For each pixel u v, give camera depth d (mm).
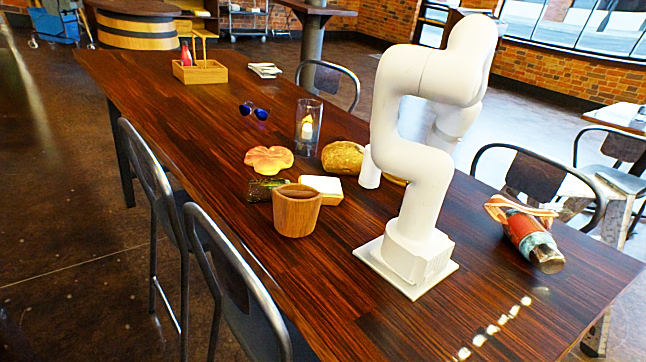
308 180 1102
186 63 1858
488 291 859
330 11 3917
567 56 5964
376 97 689
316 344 712
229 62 2261
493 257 969
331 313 745
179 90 1727
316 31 4176
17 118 3268
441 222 1075
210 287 1086
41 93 3777
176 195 1504
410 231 821
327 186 1113
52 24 4815
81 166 2768
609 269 993
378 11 8582
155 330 1706
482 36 618
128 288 1886
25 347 1183
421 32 8004
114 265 2002
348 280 827
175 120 1439
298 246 903
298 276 818
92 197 2473
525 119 5194
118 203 2452
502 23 6180
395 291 818
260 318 1054
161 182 1035
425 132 4305
